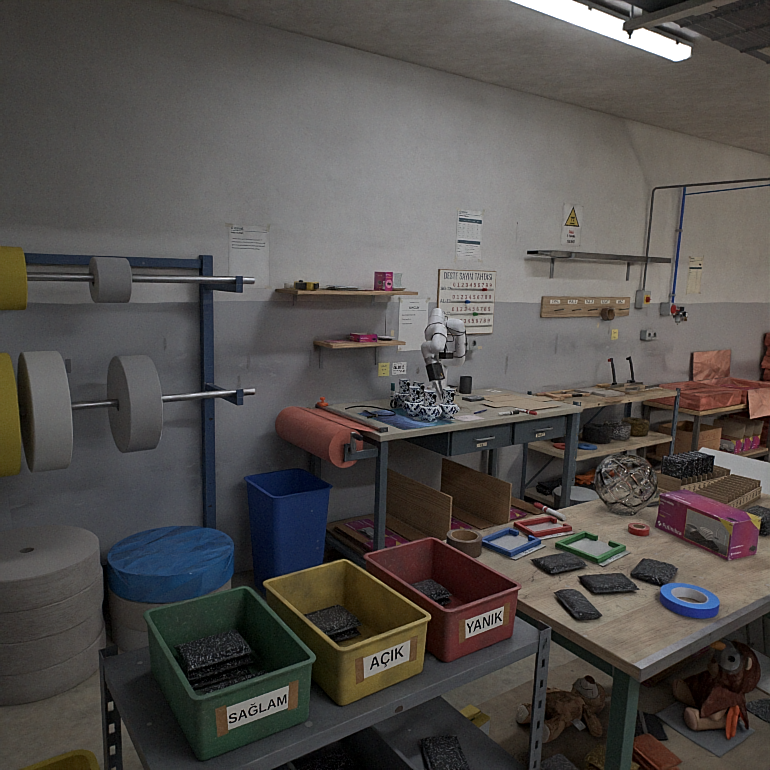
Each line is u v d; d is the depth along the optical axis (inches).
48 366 89.85
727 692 78.87
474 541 70.91
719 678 79.57
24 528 106.44
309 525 120.90
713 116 175.27
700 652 94.78
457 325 136.41
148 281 99.87
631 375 191.58
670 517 79.58
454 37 122.77
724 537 72.81
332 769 56.49
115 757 52.90
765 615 75.31
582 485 176.64
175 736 42.82
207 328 120.53
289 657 46.82
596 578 65.49
